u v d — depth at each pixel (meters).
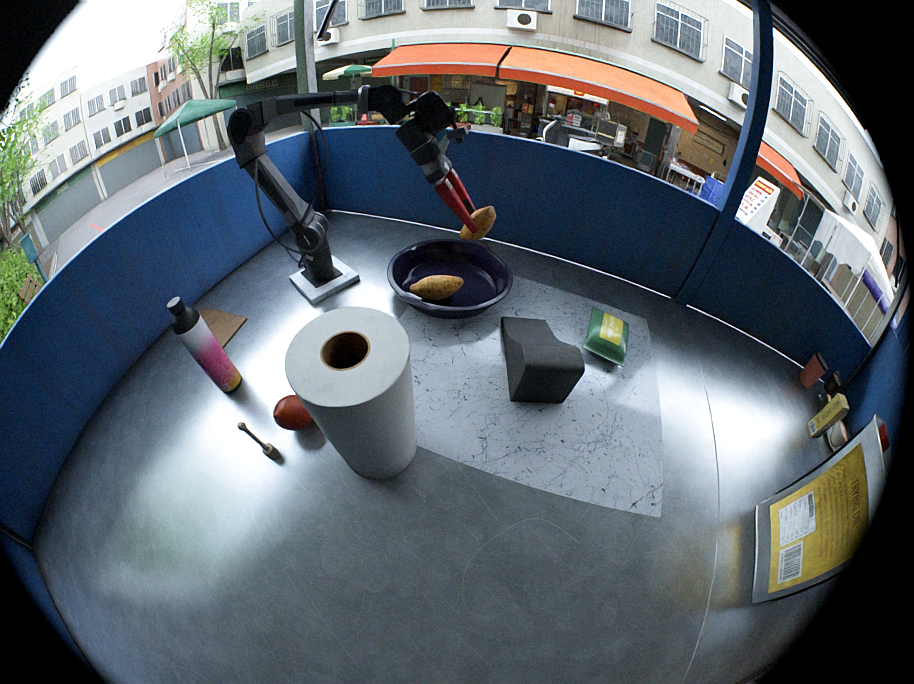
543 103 6.151
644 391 0.467
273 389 0.466
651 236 0.606
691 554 0.238
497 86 6.373
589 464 0.378
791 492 0.165
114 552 0.183
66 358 0.275
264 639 0.184
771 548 0.145
